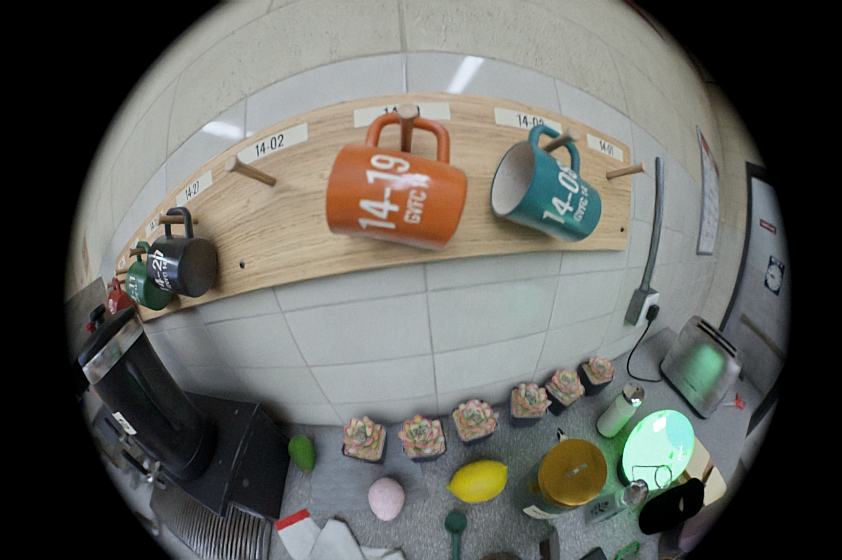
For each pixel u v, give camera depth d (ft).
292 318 0.876
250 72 0.280
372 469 0.987
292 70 0.360
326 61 0.380
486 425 0.981
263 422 0.871
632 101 0.450
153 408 0.240
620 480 0.557
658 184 0.710
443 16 0.297
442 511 0.739
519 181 0.648
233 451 0.562
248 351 0.925
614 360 1.480
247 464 0.590
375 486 0.766
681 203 0.817
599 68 0.373
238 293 0.697
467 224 0.722
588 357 1.380
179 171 0.385
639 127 0.546
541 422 1.167
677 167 0.647
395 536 0.600
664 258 1.067
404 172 0.407
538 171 0.416
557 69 0.442
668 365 1.008
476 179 0.648
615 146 0.578
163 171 0.321
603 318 1.195
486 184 0.660
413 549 0.528
